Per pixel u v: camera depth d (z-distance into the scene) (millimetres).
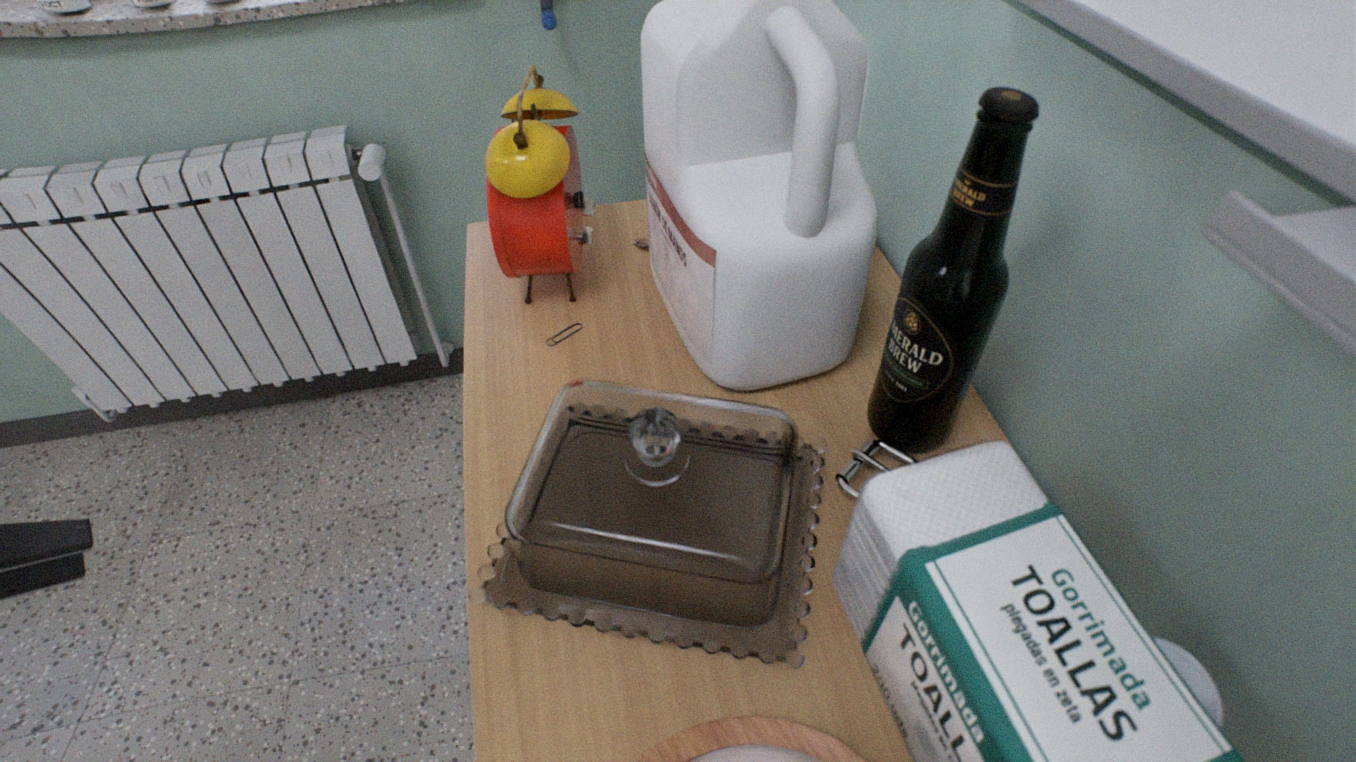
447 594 1366
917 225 548
